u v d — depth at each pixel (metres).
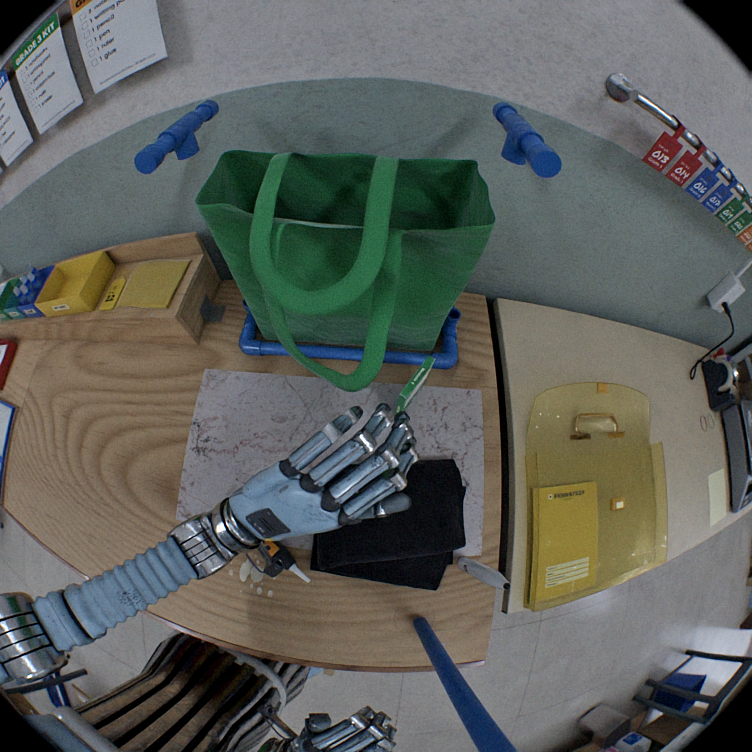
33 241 0.416
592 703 0.594
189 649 0.341
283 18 0.168
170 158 0.345
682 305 0.509
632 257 0.442
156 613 0.329
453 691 0.159
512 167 0.355
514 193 0.398
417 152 0.361
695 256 0.363
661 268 0.436
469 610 0.365
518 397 0.511
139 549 0.376
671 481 0.431
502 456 0.565
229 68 0.225
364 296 0.394
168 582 0.228
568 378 0.529
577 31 0.123
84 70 0.126
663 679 0.458
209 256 0.529
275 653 0.326
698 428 0.479
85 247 0.493
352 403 0.499
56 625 0.102
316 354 0.513
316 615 0.361
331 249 0.334
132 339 0.527
